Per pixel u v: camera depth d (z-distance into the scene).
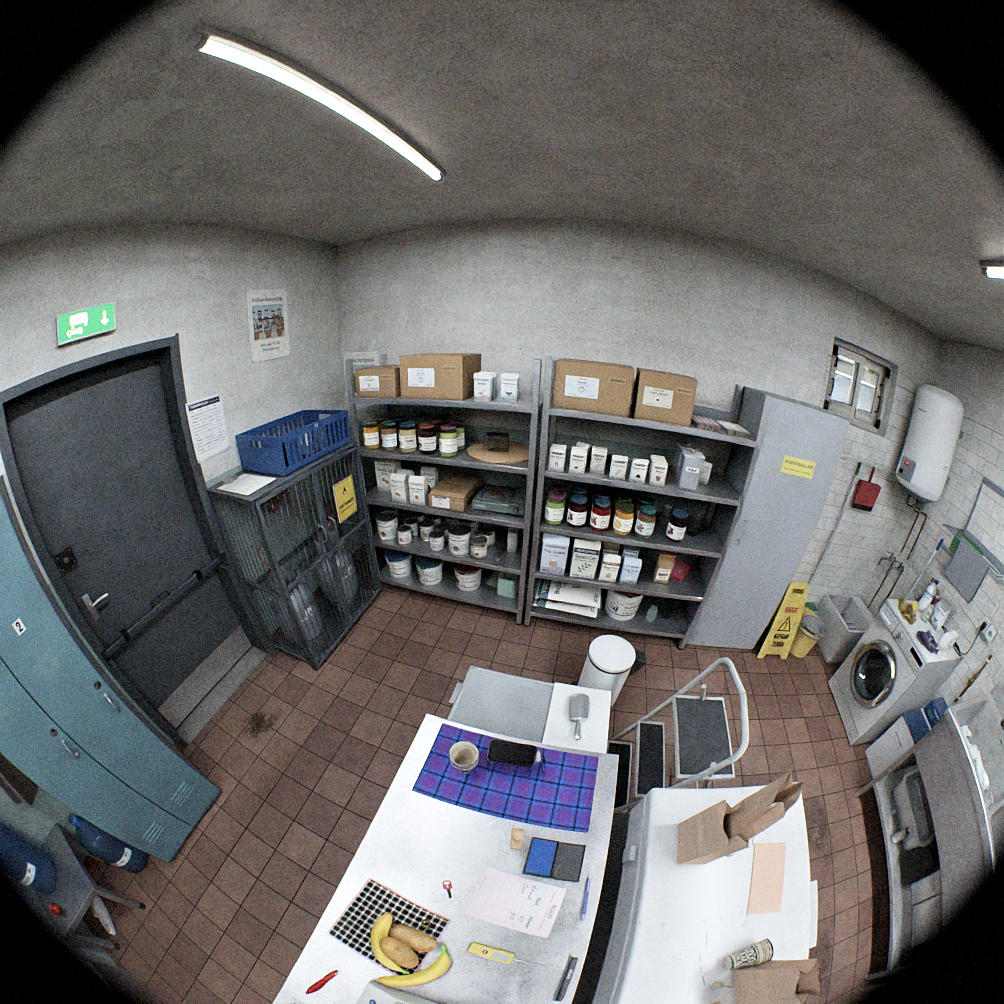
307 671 1.981
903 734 0.814
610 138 0.711
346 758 1.491
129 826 0.478
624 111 0.537
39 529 0.624
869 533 1.793
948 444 0.939
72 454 0.779
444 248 1.881
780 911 0.269
